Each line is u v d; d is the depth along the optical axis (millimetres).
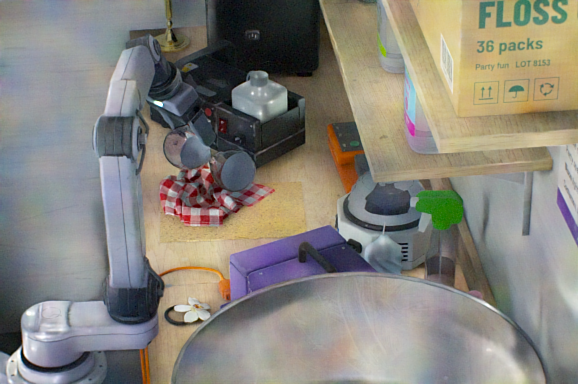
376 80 2699
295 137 3529
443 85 1809
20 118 4194
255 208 3357
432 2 1832
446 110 1760
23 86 4149
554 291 2522
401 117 2589
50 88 4160
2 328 4514
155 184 3452
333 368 2510
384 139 2530
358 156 3415
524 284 2724
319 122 3669
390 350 2502
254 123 3414
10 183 4286
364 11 2927
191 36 4058
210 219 3305
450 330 2462
